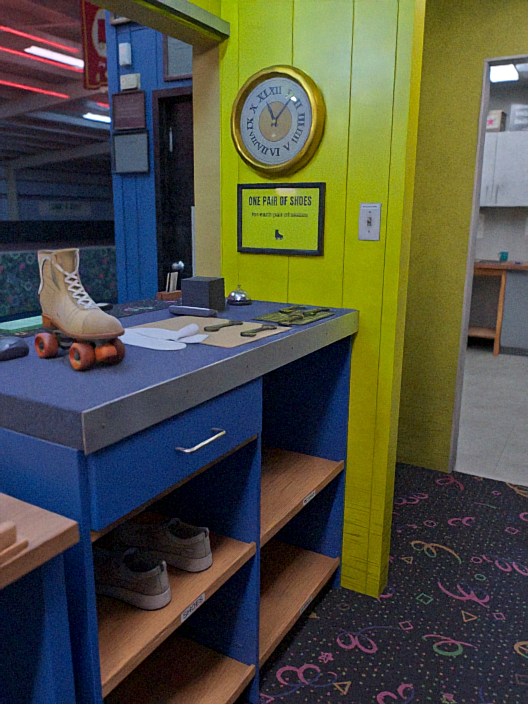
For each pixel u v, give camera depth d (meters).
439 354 2.988
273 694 1.641
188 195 3.666
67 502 0.941
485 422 3.857
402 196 1.740
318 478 1.880
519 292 5.523
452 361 2.962
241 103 1.909
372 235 1.805
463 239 2.818
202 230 2.123
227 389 1.233
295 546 2.169
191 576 1.361
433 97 2.757
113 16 3.543
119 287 3.983
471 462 3.223
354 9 1.707
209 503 1.541
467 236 2.806
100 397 0.947
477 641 1.855
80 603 0.978
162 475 1.081
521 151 5.516
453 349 2.947
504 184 5.646
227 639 1.609
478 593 2.095
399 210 1.753
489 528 2.537
